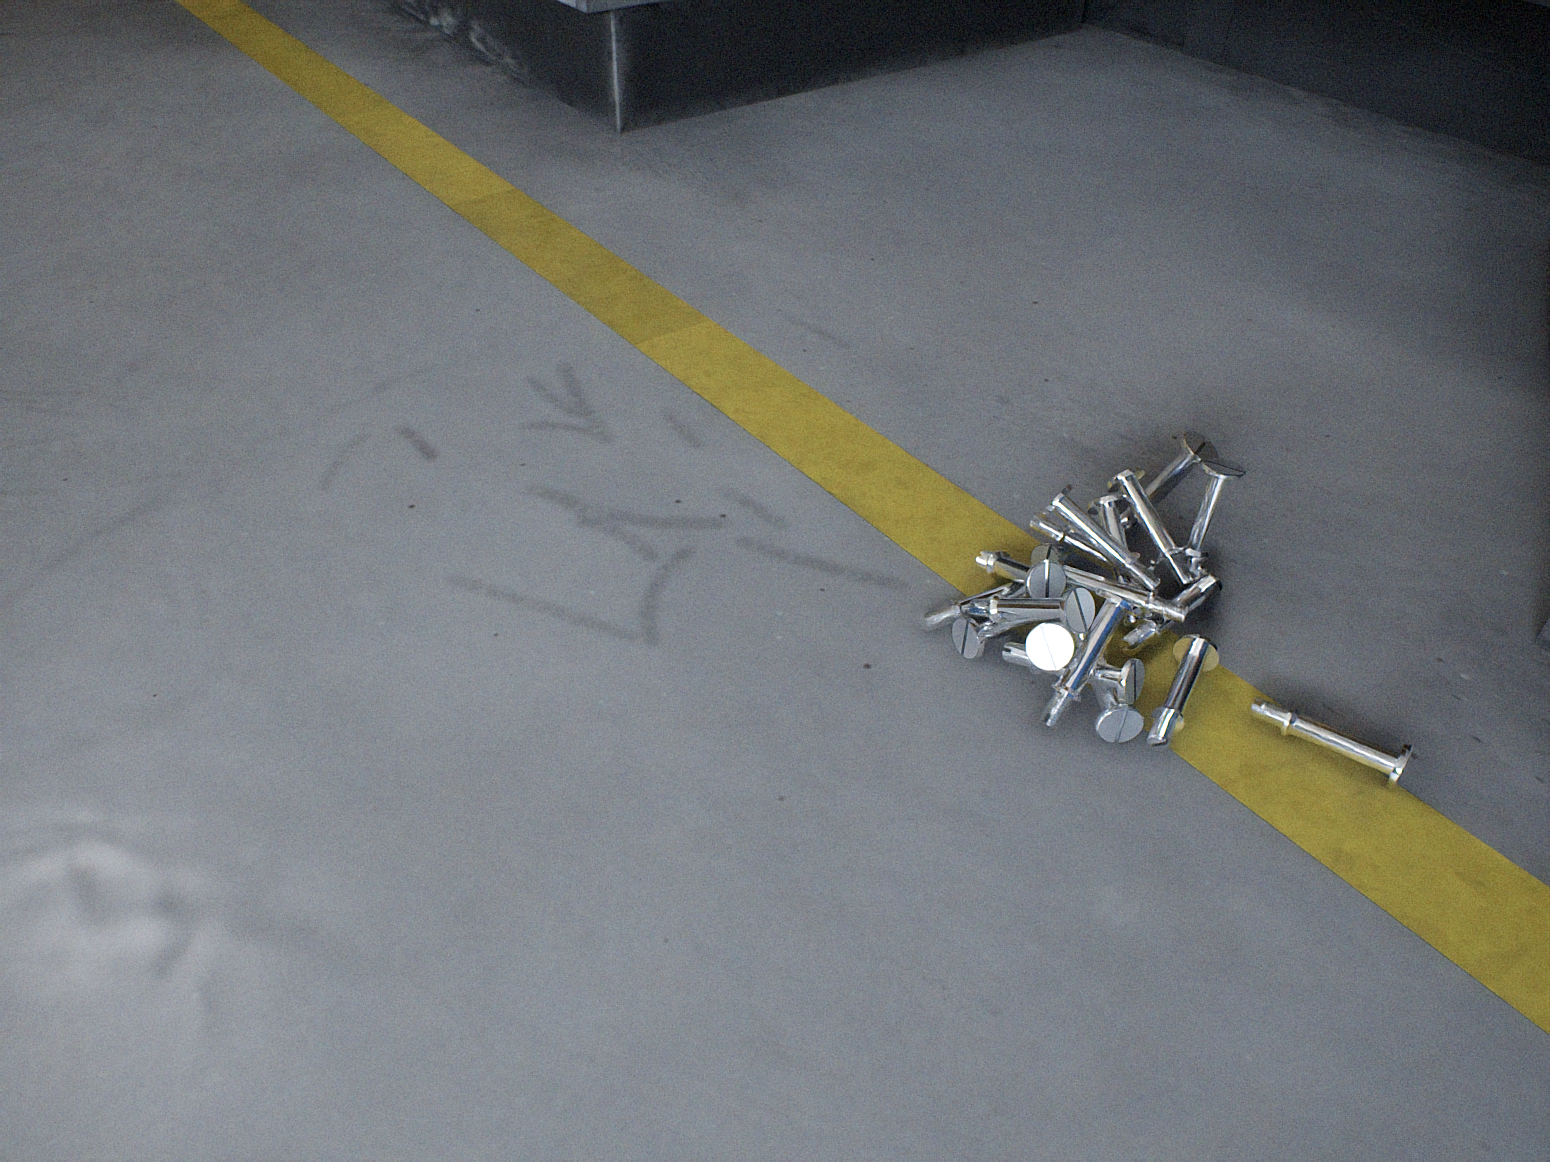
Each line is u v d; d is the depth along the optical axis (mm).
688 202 756
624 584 462
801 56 909
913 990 329
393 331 614
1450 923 351
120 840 361
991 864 363
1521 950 344
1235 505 514
